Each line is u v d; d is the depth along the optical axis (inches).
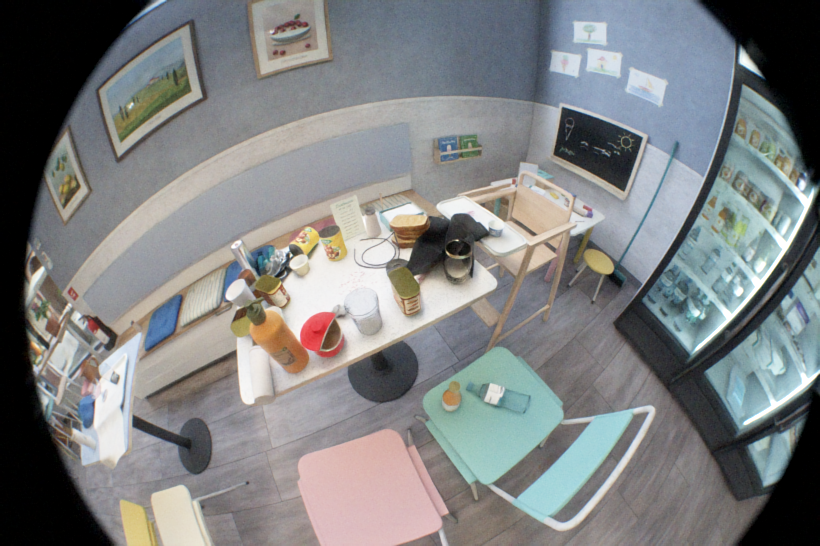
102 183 14.67
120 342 32.37
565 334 54.43
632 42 22.23
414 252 28.95
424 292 26.63
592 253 57.83
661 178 39.62
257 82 29.26
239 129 34.42
